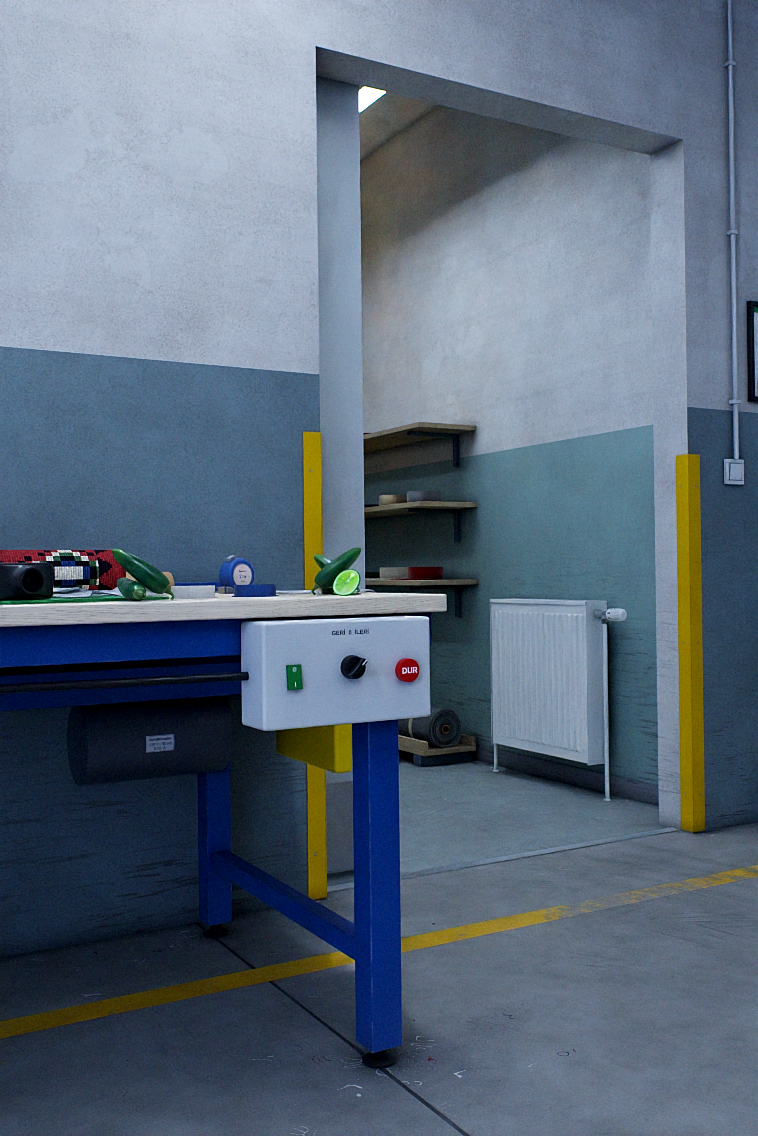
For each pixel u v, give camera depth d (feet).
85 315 8.235
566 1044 6.313
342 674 5.603
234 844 8.775
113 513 8.322
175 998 7.066
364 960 6.067
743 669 11.681
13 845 7.927
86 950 7.994
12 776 7.929
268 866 8.920
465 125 15.969
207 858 8.200
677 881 9.563
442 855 10.538
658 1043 6.311
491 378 15.448
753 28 11.882
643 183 12.776
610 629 13.325
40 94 8.090
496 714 14.616
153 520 8.477
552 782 14.084
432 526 16.828
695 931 8.246
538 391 14.521
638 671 12.906
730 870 9.894
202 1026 6.626
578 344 13.807
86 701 7.110
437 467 16.692
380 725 6.049
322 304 9.838
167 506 8.534
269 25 9.020
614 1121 5.427
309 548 9.130
